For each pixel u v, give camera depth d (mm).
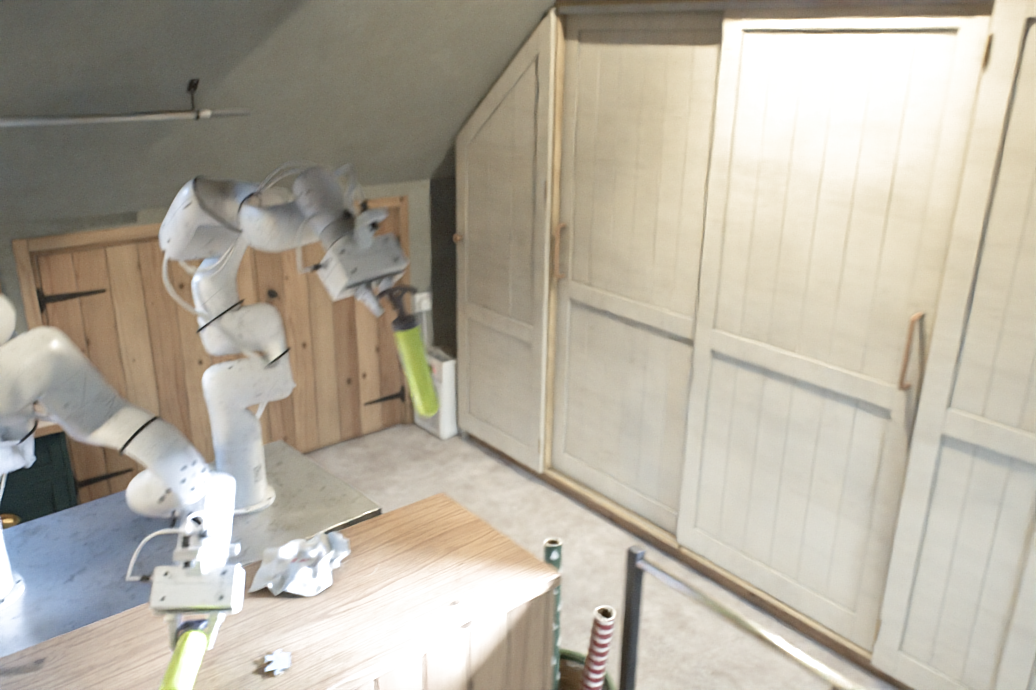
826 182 2375
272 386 1712
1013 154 1973
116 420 1227
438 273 4130
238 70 2674
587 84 3045
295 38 2646
